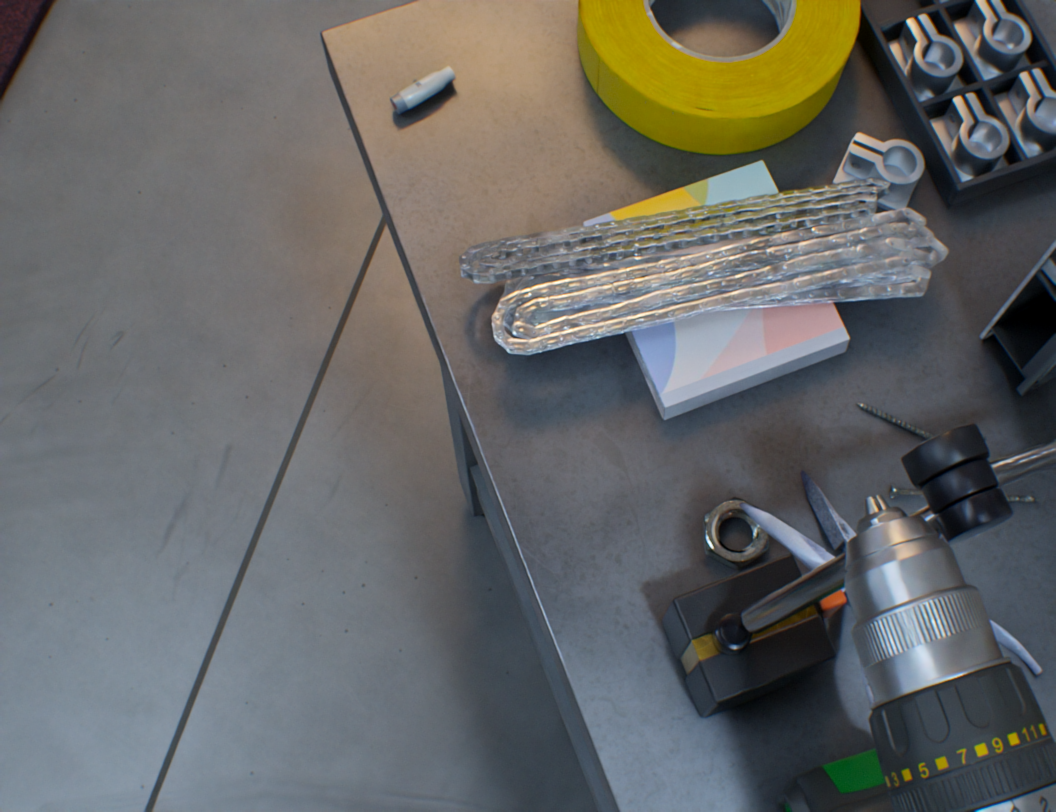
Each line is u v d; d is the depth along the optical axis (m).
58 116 1.725
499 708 1.499
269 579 1.542
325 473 1.581
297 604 1.533
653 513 0.682
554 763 1.481
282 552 1.551
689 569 0.674
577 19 0.771
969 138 0.739
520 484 0.687
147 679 1.505
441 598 1.537
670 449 0.693
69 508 1.565
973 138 0.738
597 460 0.691
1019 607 0.669
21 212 1.682
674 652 0.657
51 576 1.540
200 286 1.652
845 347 0.704
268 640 1.520
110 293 1.649
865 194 0.705
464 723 1.494
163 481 1.576
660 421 0.697
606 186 0.738
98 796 1.465
